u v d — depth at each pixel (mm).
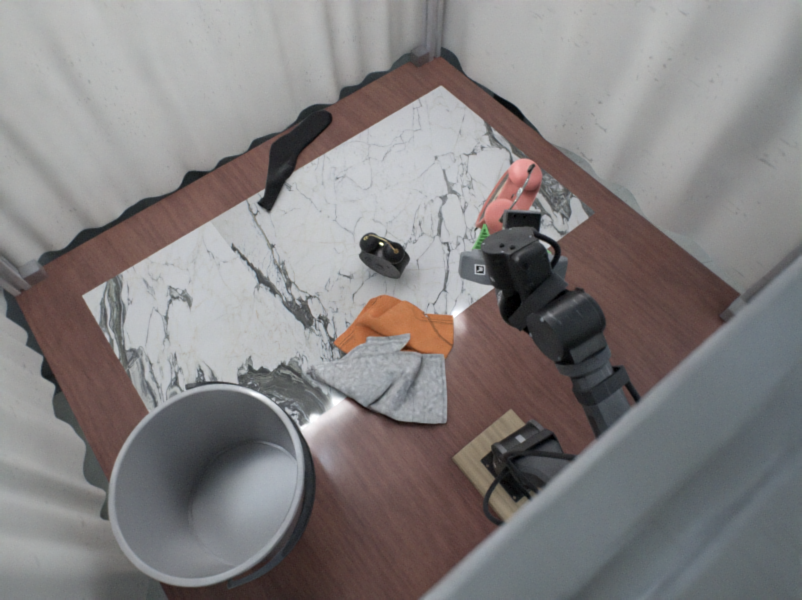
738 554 99
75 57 992
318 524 974
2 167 1064
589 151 1325
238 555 950
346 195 1322
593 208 1283
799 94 877
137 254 1260
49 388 1092
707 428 109
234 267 1234
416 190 1322
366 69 1504
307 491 841
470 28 1393
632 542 108
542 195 1304
